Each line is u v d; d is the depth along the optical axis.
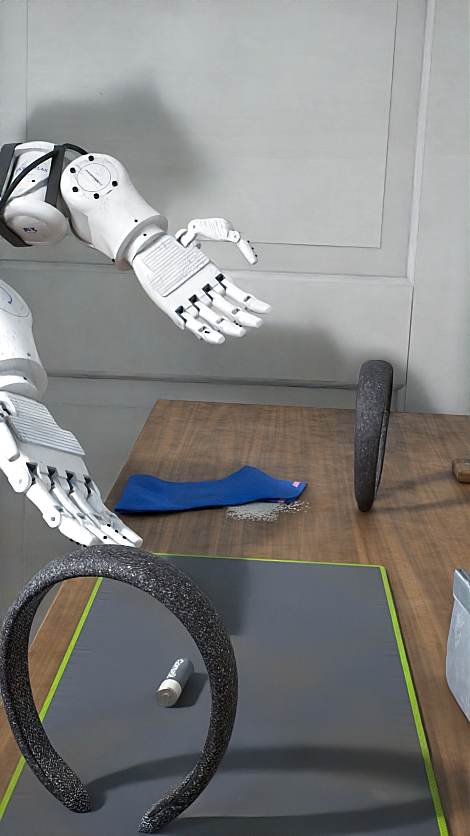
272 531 1.181
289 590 1.018
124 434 1.972
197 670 0.856
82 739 0.750
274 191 1.889
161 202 1.891
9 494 2.000
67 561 0.629
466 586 0.819
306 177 1.885
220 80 1.852
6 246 1.913
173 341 1.937
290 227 1.902
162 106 1.860
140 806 0.678
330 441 1.556
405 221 1.910
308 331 1.936
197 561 1.079
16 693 0.663
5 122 1.871
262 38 1.839
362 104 1.862
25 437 0.901
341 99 1.860
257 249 1.913
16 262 1.914
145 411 1.964
